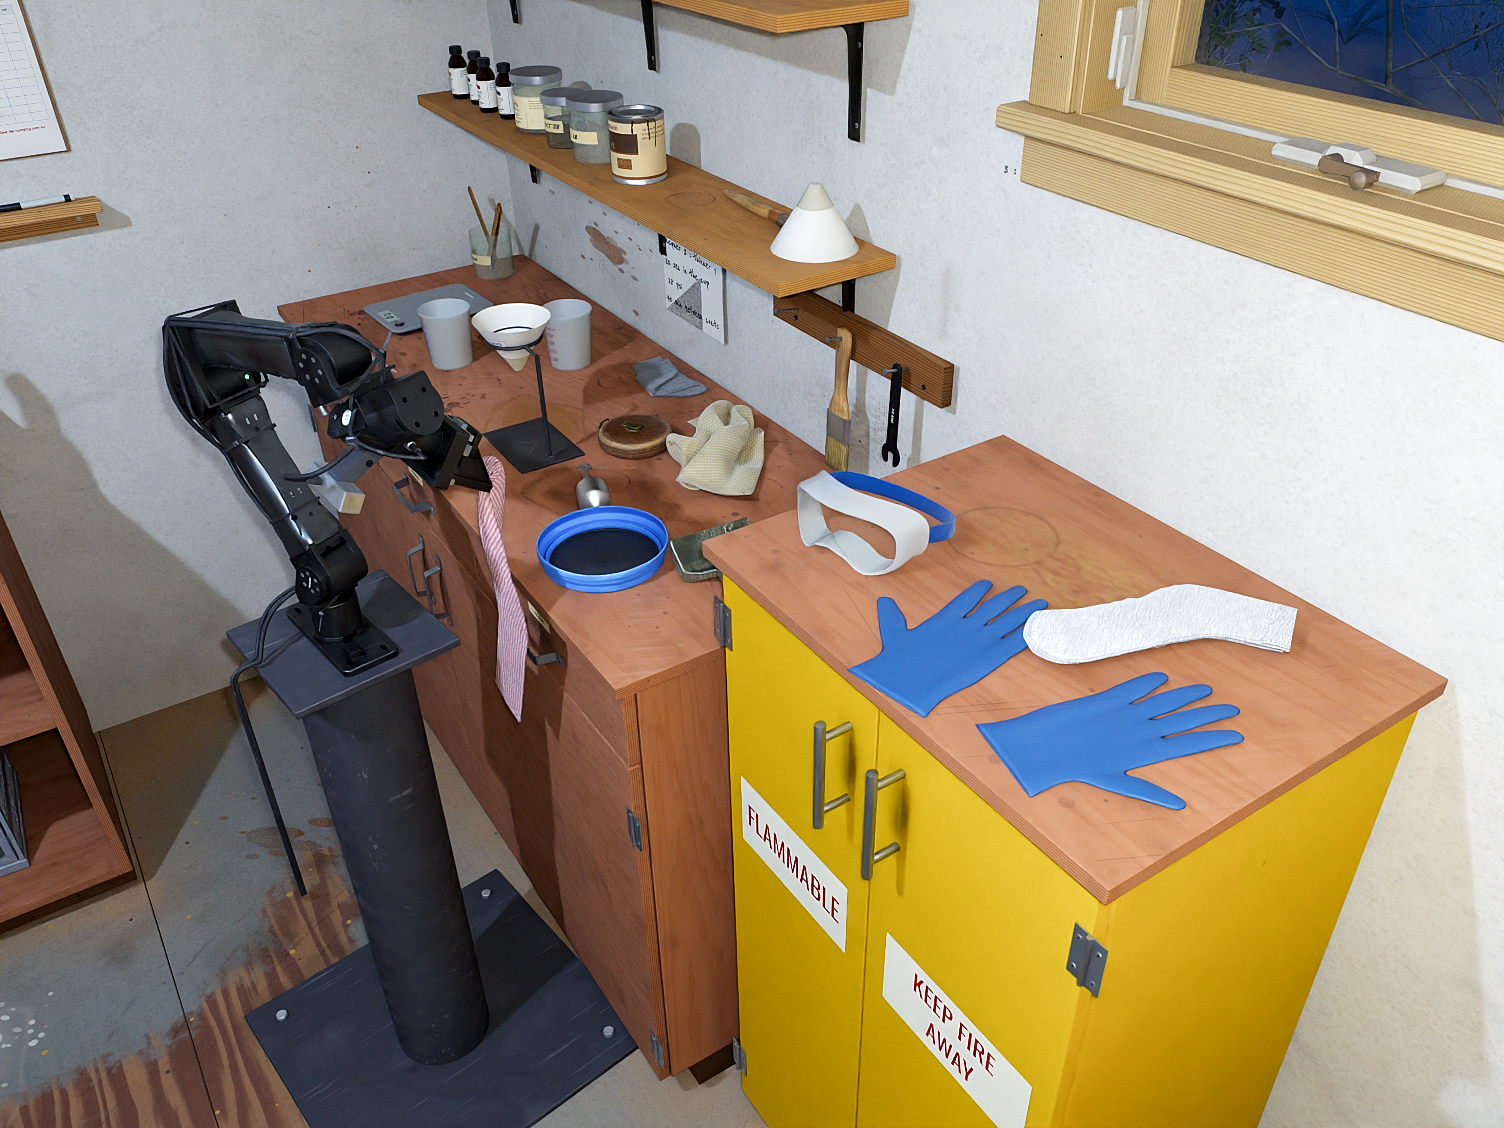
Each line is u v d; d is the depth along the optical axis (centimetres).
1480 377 100.9
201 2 219.2
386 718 160.7
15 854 226.4
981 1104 122.7
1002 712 108.1
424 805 172.7
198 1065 202.7
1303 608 120.7
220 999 213.5
